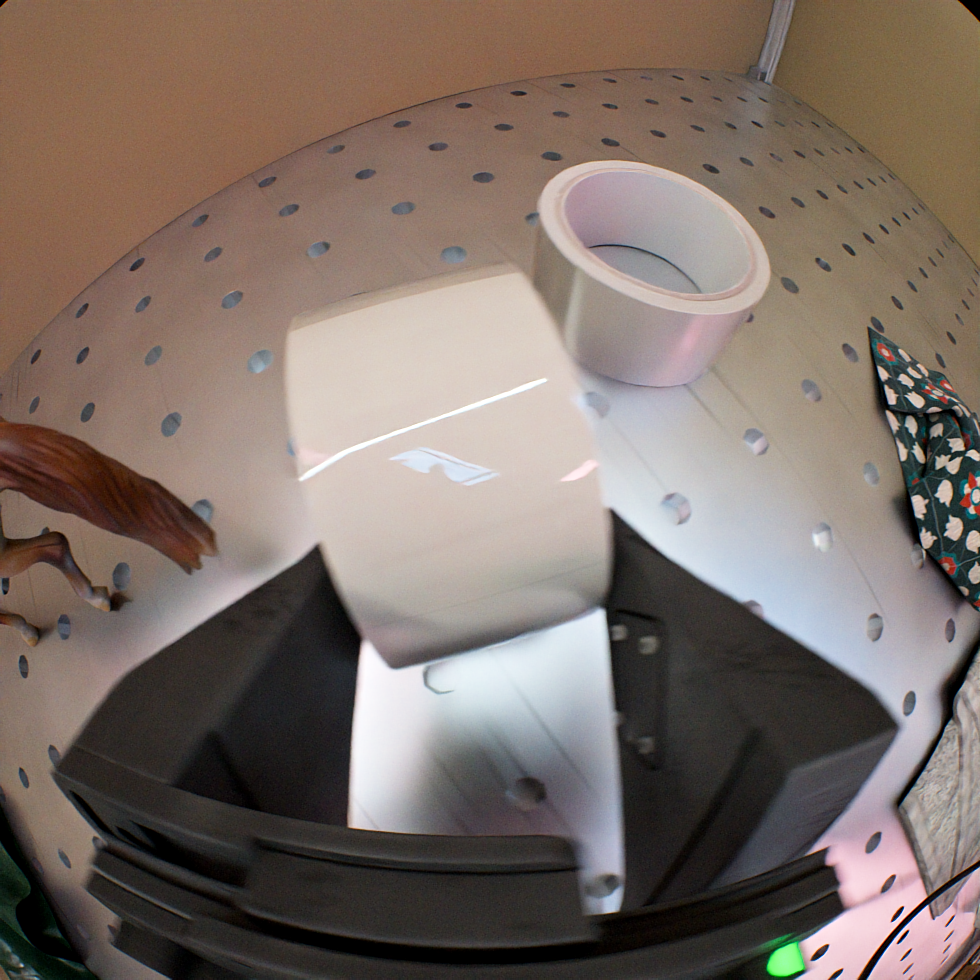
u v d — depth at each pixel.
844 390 0.186
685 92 0.295
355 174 0.237
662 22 0.252
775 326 0.197
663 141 0.253
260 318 0.201
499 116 0.260
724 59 0.317
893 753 0.129
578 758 0.142
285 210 0.232
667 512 0.181
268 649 0.059
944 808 0.104
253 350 0.195
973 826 0.088
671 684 0.067
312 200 0.230
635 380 0.182
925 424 0.177
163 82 0.141
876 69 0.189
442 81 0.258
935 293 0.221
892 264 0.225
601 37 0.261
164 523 0.119
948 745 0.117
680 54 0.301
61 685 0.144
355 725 0.093
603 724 0.145
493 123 0.256
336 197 0.230
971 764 0.106
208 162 0.217
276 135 0.232
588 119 0.260
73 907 0.095
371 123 0.262
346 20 0.173
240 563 0.164
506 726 0.146
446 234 0.215
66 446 0.086
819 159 0.271
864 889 0.104
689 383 0.186
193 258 0.220
